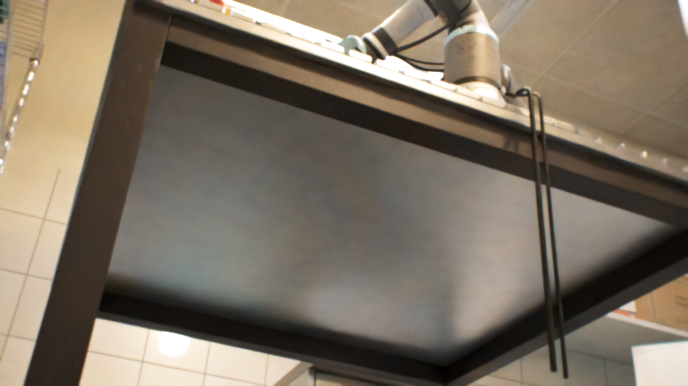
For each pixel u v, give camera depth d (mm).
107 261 752
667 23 3181
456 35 1252
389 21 1428
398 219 1314
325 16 3283
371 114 999
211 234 1407
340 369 1841
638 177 1131
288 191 1262
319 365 1925
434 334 1737
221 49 935
